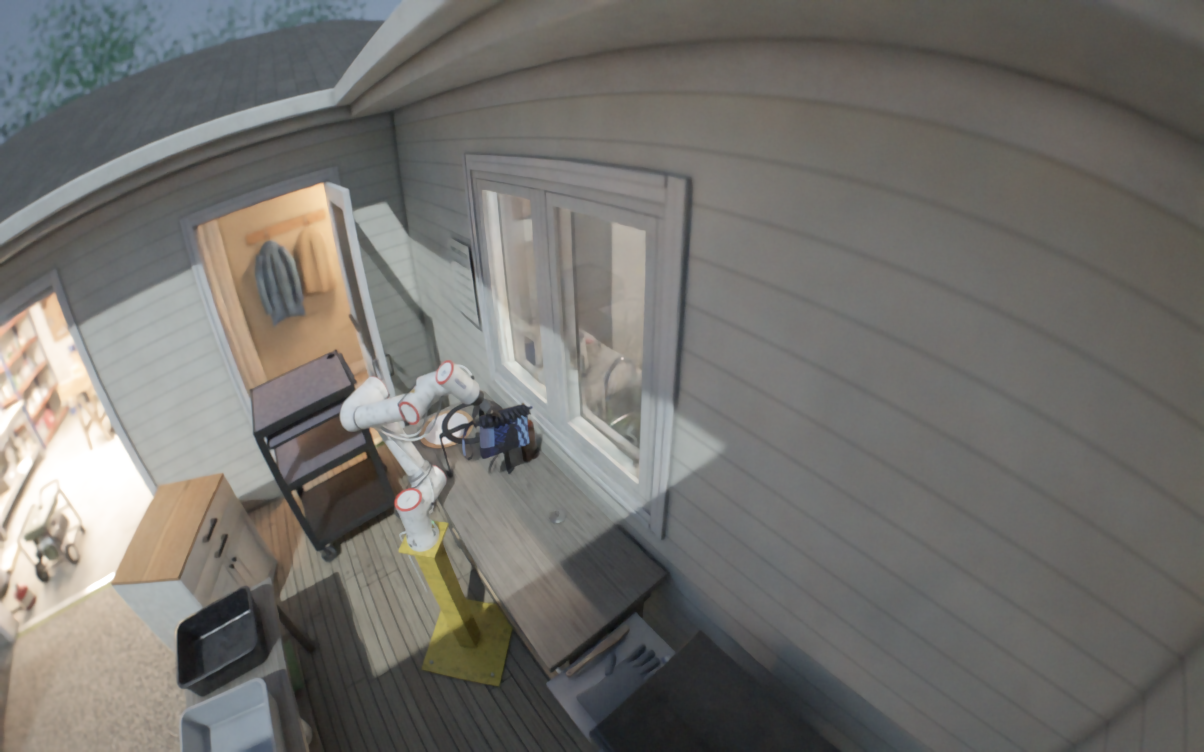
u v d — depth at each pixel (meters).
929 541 0.719
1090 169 0.332
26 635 1.071
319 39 2.777
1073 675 0.472
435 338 3.175
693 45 0.766
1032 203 0.420
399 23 0.803
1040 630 0.535
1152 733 0.254
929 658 0.768
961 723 0.713
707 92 0.791
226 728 1.054
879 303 0.680
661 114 0.902
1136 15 0.103
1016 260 0.467
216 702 1.046
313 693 1.724
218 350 2.203
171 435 2.073
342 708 1.699
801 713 1.208
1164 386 0.308
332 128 2.248
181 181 1.663
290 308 3.492
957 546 0.668
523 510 1.757
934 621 0.742
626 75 0.932
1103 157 0.310
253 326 3.358
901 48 0.483
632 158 1.022
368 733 1.625
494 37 0.709
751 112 0.737
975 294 0.538
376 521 2.761
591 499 1.877
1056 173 0.376
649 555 1.642
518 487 1.861
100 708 1.097
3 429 1.825
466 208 1.927
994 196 0.464
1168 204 0.248
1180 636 0.279
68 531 1.917
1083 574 0.455
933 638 0.751
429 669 1.954
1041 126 0.369
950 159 0.498
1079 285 0.396
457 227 2.093
